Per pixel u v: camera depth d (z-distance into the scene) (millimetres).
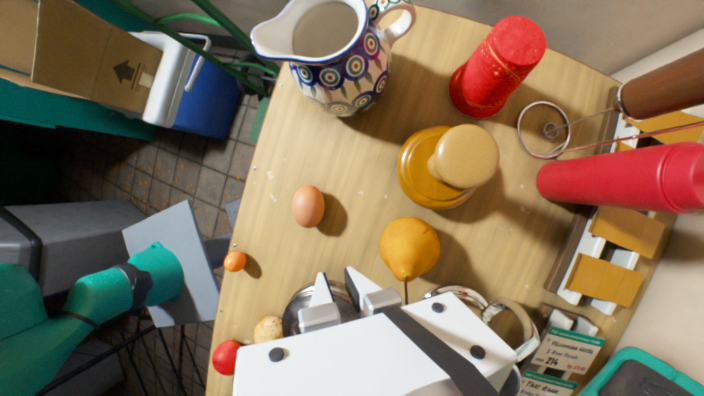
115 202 1192
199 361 1303
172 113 796
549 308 260
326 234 312
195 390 1341
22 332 247
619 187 145
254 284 335
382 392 67
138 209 1273
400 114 286
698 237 208
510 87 198
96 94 555
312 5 182
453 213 284
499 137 269
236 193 1161
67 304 319
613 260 238
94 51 500
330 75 192
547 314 261
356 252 307
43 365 257
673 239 232
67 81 469
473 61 204
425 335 77
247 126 1127
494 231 278
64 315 303
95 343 1450
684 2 246
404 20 203
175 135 1205
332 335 89
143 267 468
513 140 267
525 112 262
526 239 272
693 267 205
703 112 235
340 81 198
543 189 252
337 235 309
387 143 291
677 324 202
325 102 226
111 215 1072
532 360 238
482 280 284
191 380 1337
